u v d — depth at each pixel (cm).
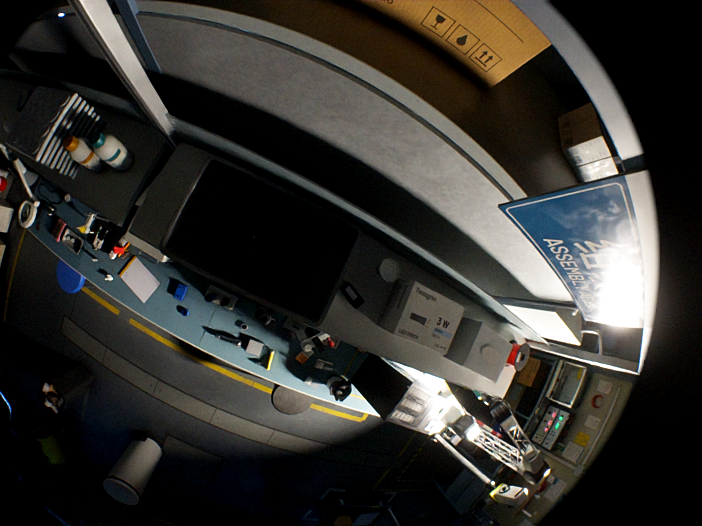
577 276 15.7
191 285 108.7
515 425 68.9
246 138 53.2
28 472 89.5
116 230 103.0
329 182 56.9
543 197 12.2
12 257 146.9
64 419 149.4
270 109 38.1
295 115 37.0
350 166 45.3
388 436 204.3
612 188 6.4
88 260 99.6
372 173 43.7
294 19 21.0
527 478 53.8
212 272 42.9
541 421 150.1
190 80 36.6
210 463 175.4
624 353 137.1
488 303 49.7
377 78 23.4
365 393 98.5
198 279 109.3
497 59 19.2
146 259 97.6
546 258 17.7
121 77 22.4
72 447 143.8
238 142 57.2
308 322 43.2
